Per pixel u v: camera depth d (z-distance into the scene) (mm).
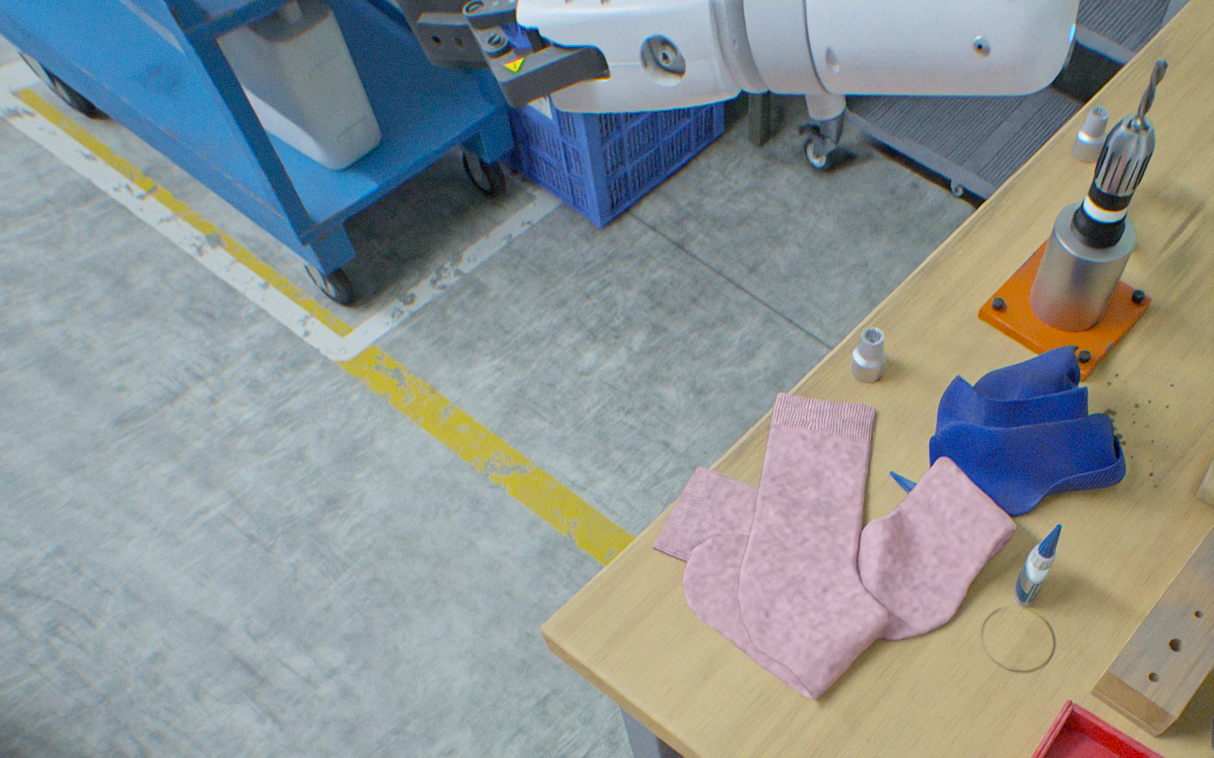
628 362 1993
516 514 1826
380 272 2041
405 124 1909
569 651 780
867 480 869
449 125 1917
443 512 1816
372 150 1874
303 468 1834
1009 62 421
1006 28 410
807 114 2333
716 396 1974
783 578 801
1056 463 855
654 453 1906
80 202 2045
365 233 2081
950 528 815
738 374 2001
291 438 1859
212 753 1600
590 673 783
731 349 2027
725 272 2112
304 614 1712
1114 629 823
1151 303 980
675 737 759
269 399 1891
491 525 1812
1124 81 1115
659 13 442
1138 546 859
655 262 2109
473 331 1996
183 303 1968
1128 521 869
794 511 836
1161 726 764
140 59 1905
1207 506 882
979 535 802
